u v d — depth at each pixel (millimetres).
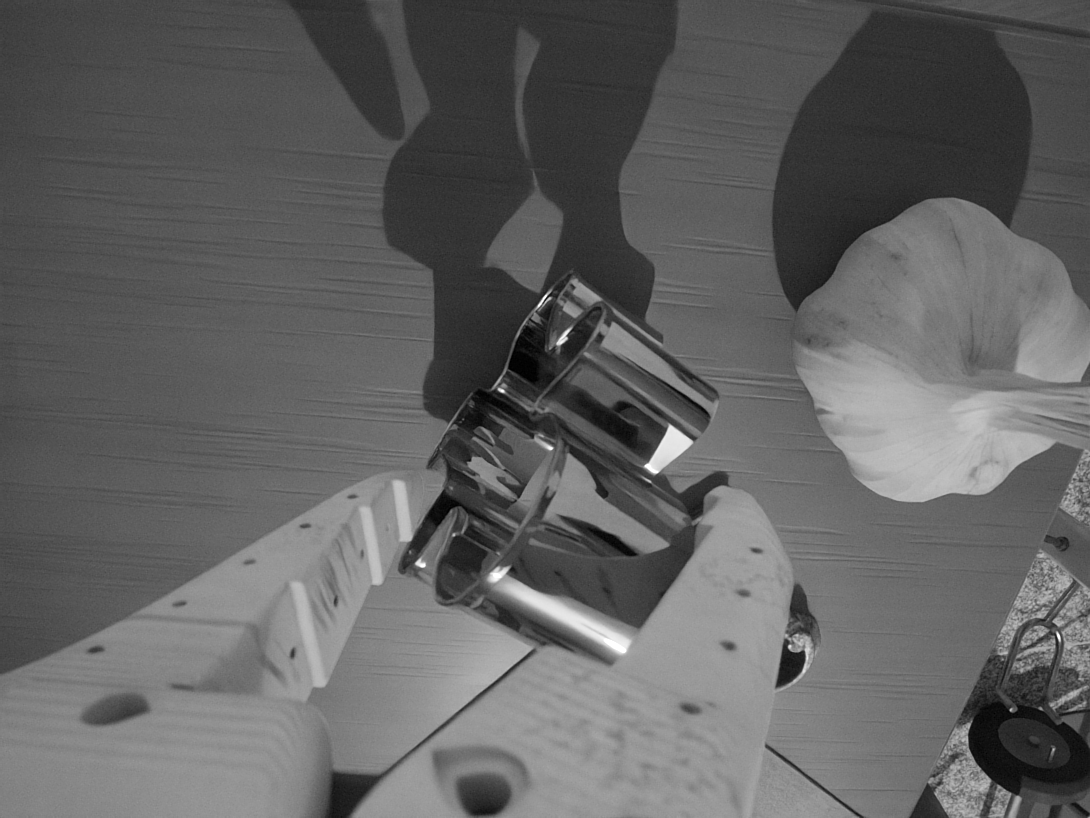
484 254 149
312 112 136
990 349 116
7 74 131
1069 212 149
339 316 154
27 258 146
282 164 140
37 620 186
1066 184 147
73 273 148
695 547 95
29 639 189
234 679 69
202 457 167
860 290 127
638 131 140
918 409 121
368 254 148
